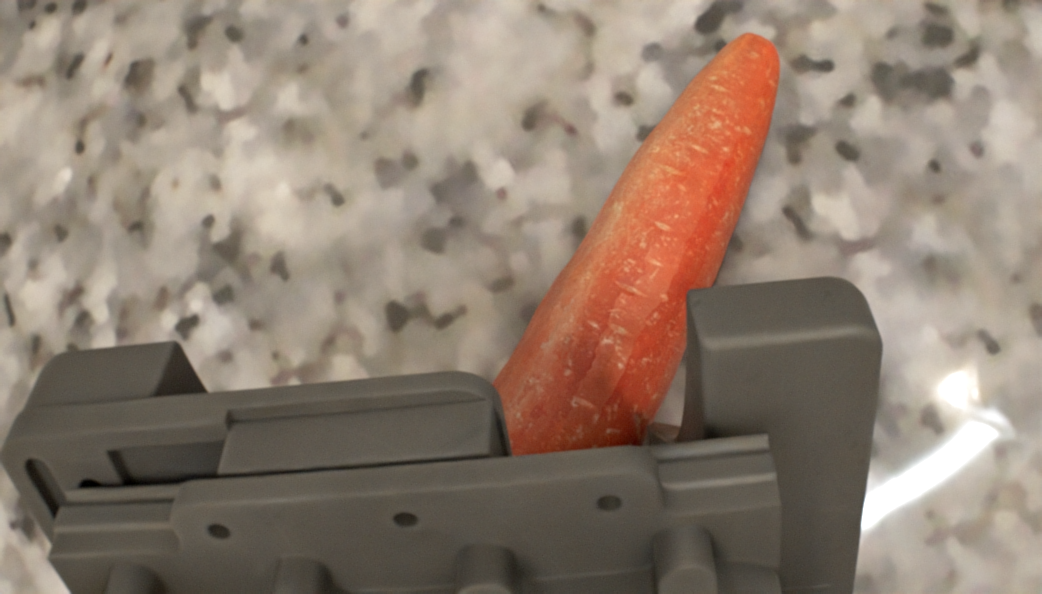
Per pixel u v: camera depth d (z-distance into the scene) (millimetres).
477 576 103
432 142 267
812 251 258
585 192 263
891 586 249
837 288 122
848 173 259
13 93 279
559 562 109
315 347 264
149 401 112
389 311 264
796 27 263
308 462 106
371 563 107
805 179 260
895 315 255
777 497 107
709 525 107
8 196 276
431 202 266
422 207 266
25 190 276
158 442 110
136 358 120
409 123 268
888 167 258
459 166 266
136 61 277
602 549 108
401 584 110
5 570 265
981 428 251
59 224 274
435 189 266
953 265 255
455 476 102
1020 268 254
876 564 249
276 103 272
